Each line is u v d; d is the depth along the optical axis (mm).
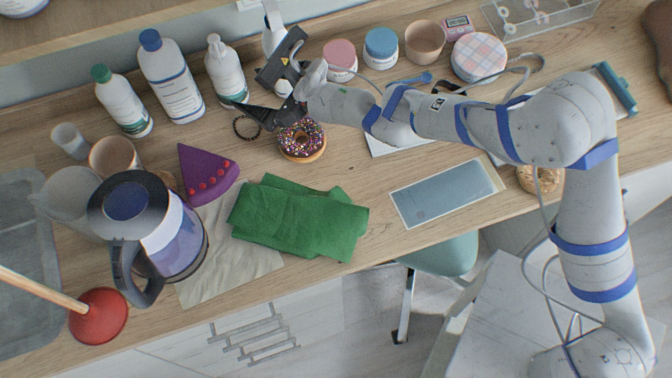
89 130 1222
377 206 1140
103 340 1030
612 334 838
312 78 962
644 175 1303
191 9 862
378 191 1154
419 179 1163
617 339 828
